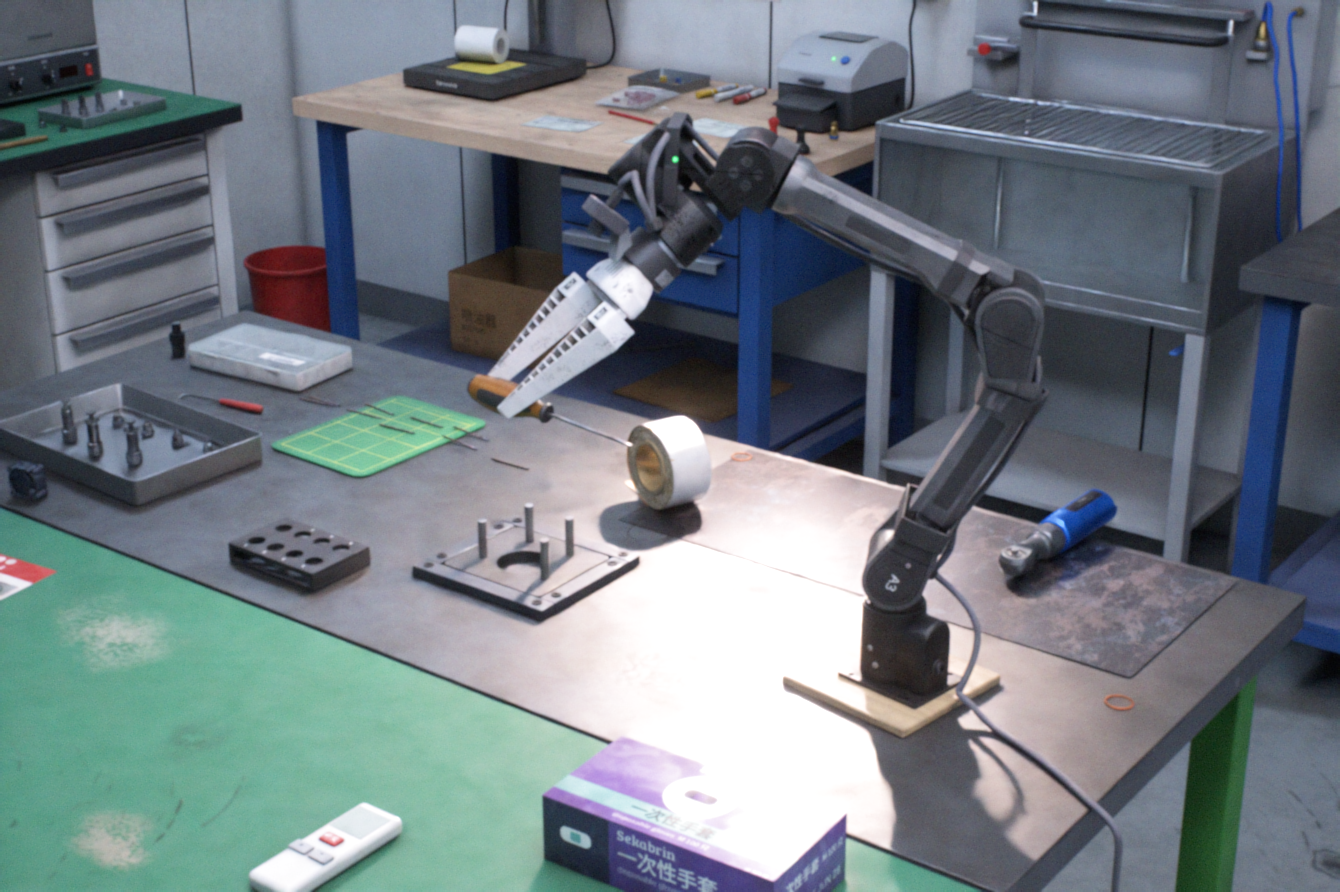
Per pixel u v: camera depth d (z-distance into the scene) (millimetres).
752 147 1807
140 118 4409
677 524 2382
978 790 1834
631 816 1679
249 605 2196
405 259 5574
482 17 5128
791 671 2025
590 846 1698
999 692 2003
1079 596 2197
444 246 5465
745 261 3992
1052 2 4001
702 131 4251
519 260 4978
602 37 4911
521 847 1754
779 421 4402
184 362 2932
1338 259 3355
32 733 1944
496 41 4683
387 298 5667
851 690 1988
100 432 2674
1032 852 1741
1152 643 2094
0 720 1968
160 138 4379
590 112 4437
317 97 4599
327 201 4687
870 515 2402
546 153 4173
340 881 1709
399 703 1992
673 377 4655
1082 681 2023
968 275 1824
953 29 4320
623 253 1859
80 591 2232
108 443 2638
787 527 2372
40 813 1812
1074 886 3102
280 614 2181
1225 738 2212
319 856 1707
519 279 4999
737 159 1814
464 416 2712
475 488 2492
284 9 5540
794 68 4272
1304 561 3756
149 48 5203
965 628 2132
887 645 1971
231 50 5422
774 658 2072
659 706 1982
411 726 1950
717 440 2633
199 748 1915
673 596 2208
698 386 4592
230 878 1715
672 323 5053
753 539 2341
